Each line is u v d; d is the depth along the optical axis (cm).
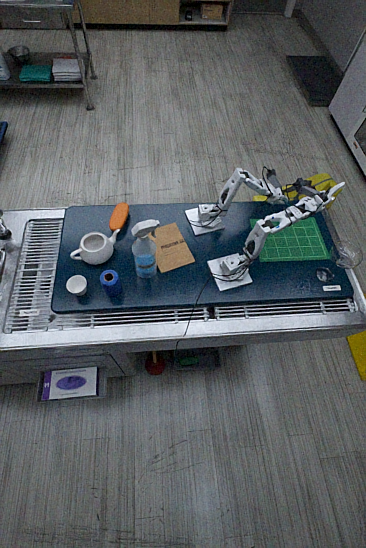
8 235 118.0
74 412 169.6
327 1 375.7
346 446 166.9
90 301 103.1
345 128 287.9
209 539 144.8
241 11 443.5
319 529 148.4
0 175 258.7
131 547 142.2
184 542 143.9
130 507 149.6
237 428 169.0
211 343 111.8
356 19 326.2
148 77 346.7
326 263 115.2
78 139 286.6
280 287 109.0
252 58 379.7
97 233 108.2
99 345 100.4
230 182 106.6
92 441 163.0
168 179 264.8
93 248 113.3
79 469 156.5
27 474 154.5
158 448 162.6
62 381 131.4
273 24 432.3
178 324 103.4
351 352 193.2
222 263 106.0
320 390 181.1
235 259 104.6
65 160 271.4
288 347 193.5
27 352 102.2
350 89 278.0
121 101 320.6
